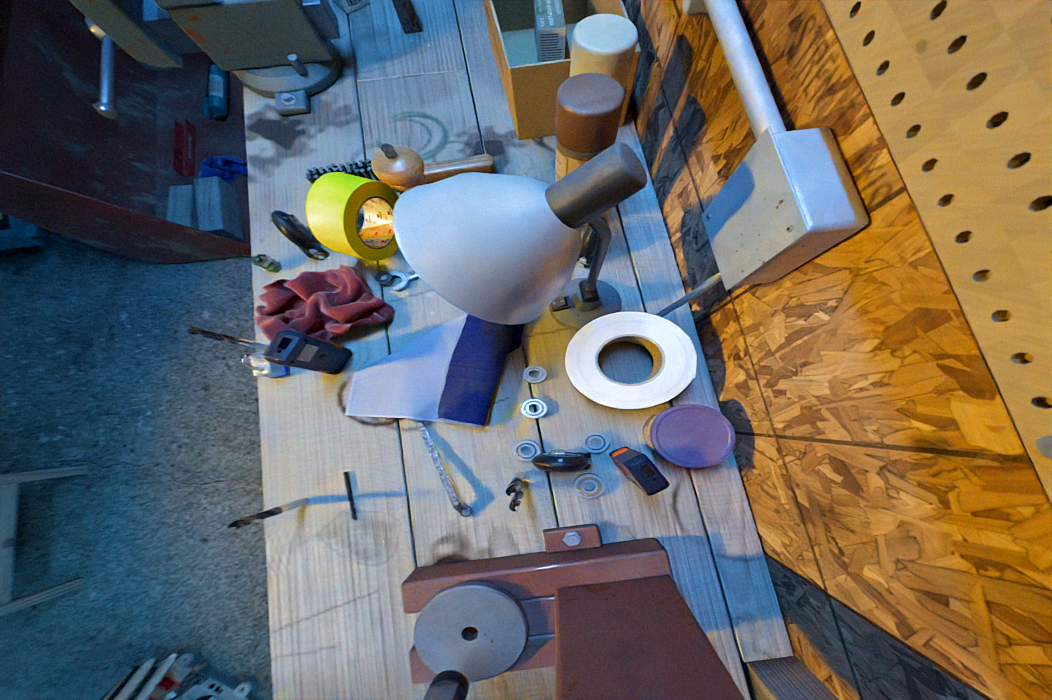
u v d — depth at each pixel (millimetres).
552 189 235
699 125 384
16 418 1245
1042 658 181
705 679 233
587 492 435
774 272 288
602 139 349
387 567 430
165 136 1429
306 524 440
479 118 553
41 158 1091
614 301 476
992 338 155
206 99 1447
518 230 237
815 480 320
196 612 1123
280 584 427
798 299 295
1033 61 128
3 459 1219
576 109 318
